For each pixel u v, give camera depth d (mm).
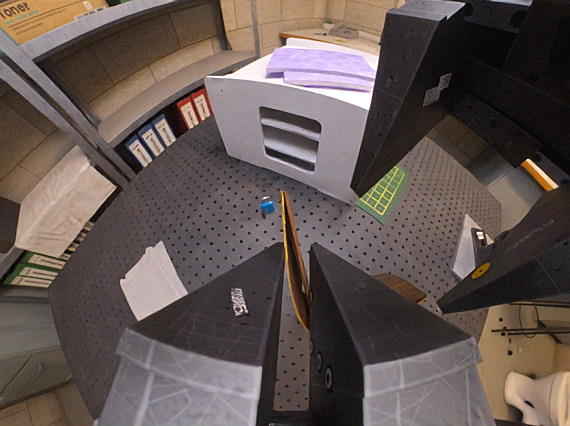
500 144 57
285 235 91
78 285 316
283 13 830
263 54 1042
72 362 220
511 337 817
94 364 233
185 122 736
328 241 405
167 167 491
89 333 266
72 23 163
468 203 461
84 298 304
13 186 309
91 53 333
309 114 278
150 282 339
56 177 400
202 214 426
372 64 389
